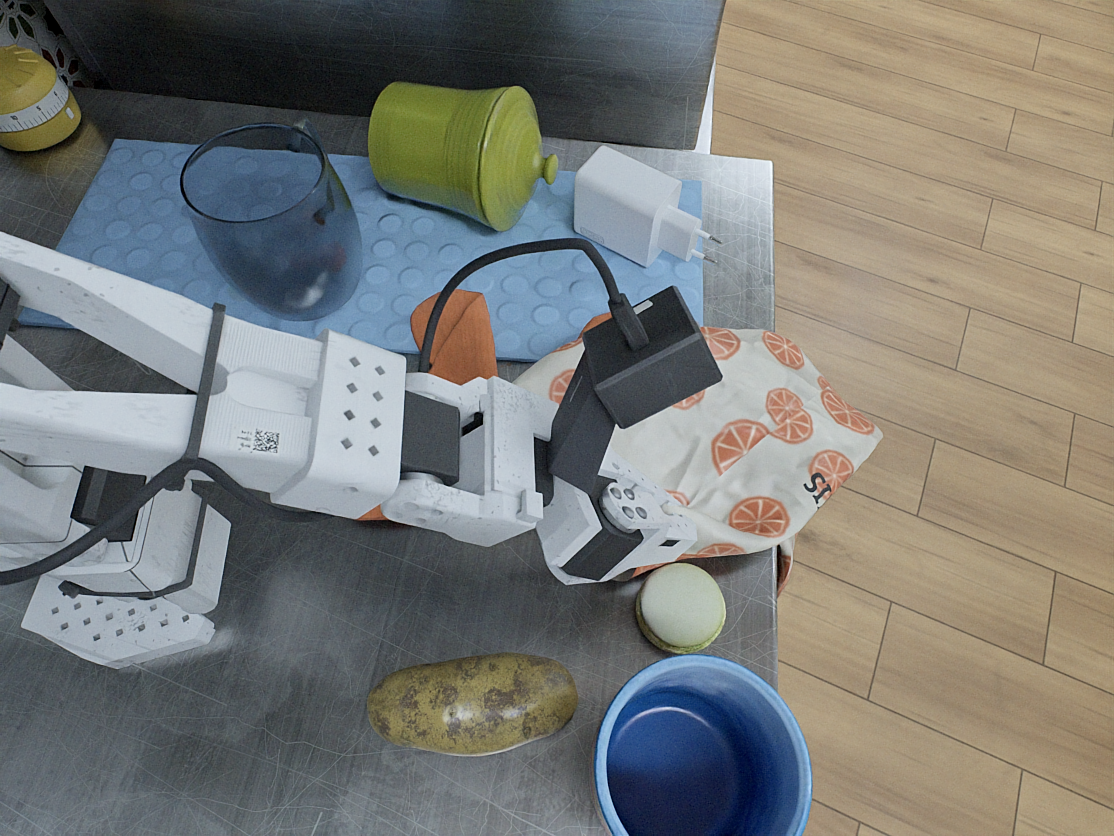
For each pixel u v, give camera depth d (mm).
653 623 360
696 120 592
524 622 381
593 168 455
